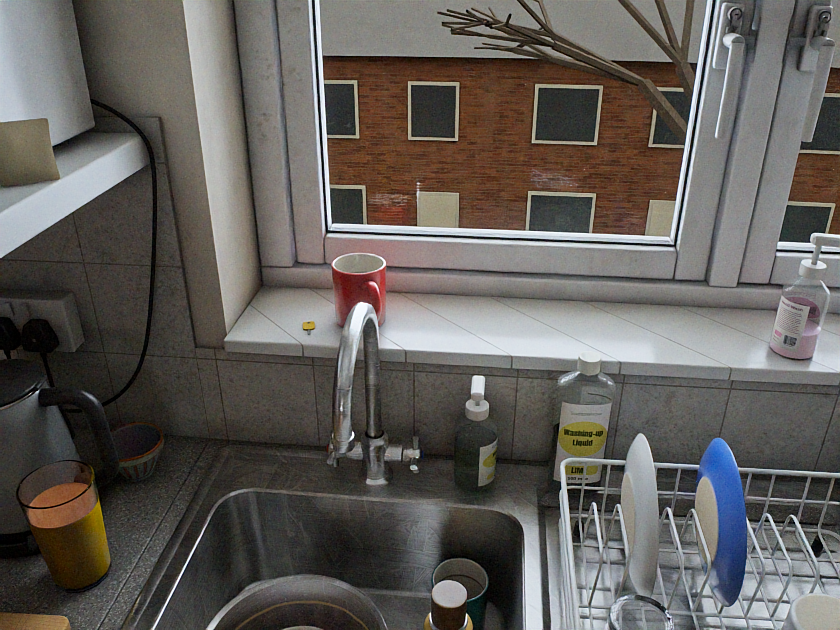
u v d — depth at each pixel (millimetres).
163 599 870
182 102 921
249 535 1078
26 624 818
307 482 1063
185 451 1131
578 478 1018
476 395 957
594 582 824
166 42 888
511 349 1030
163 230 999
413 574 1080
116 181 869
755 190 1059
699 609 862
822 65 924
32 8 772
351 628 973
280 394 1105
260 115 1091
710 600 874
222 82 1004
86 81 887
